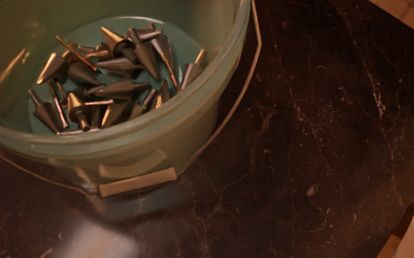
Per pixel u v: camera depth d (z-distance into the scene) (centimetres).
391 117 69.8
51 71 67.3
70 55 70.2
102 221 64.9
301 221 64.9
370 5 76.1
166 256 63.4
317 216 65.1
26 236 64.2
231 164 67.6
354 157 67.8
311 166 67.4
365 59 72.9
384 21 75.1
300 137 68.8
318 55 73.1
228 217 65.2
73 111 63.8
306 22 74.9
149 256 63.4
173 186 66.5
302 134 69.0
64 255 63.4
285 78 71.8
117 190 56.0
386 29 74.6
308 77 71.9
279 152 68.1
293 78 71.8
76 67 68.2
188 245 63.9
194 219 65.1
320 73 72.1
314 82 71.6
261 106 70.4
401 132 69.0
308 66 72.4
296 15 75.4
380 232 64.3
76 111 63.7
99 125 66.0
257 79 71.7
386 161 67.6
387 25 74.9
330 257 63.3
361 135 68.9
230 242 64.1
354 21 75.1
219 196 66.1
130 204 65.7
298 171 67.2
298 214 65.2
